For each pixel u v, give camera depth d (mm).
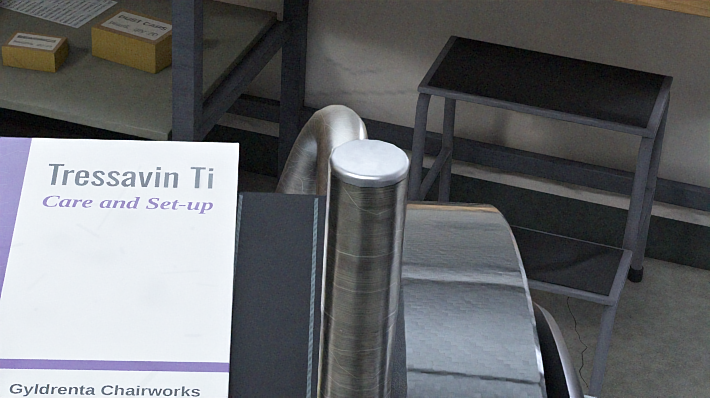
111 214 878
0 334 806
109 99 2869
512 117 3244
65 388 781
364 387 466
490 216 674
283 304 839
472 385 543
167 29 2987
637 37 3078
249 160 3491
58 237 862
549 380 628
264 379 799
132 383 786
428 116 3303
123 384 785
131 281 840
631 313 3128
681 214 3232
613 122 2787
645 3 2344
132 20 3011
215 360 801
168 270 848
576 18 3098
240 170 3510
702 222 3226
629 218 2852
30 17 3136
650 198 3065
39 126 3623
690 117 3124
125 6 3202
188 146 926
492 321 574
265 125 3437
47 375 787
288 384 797
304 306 839
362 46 3272
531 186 3308
